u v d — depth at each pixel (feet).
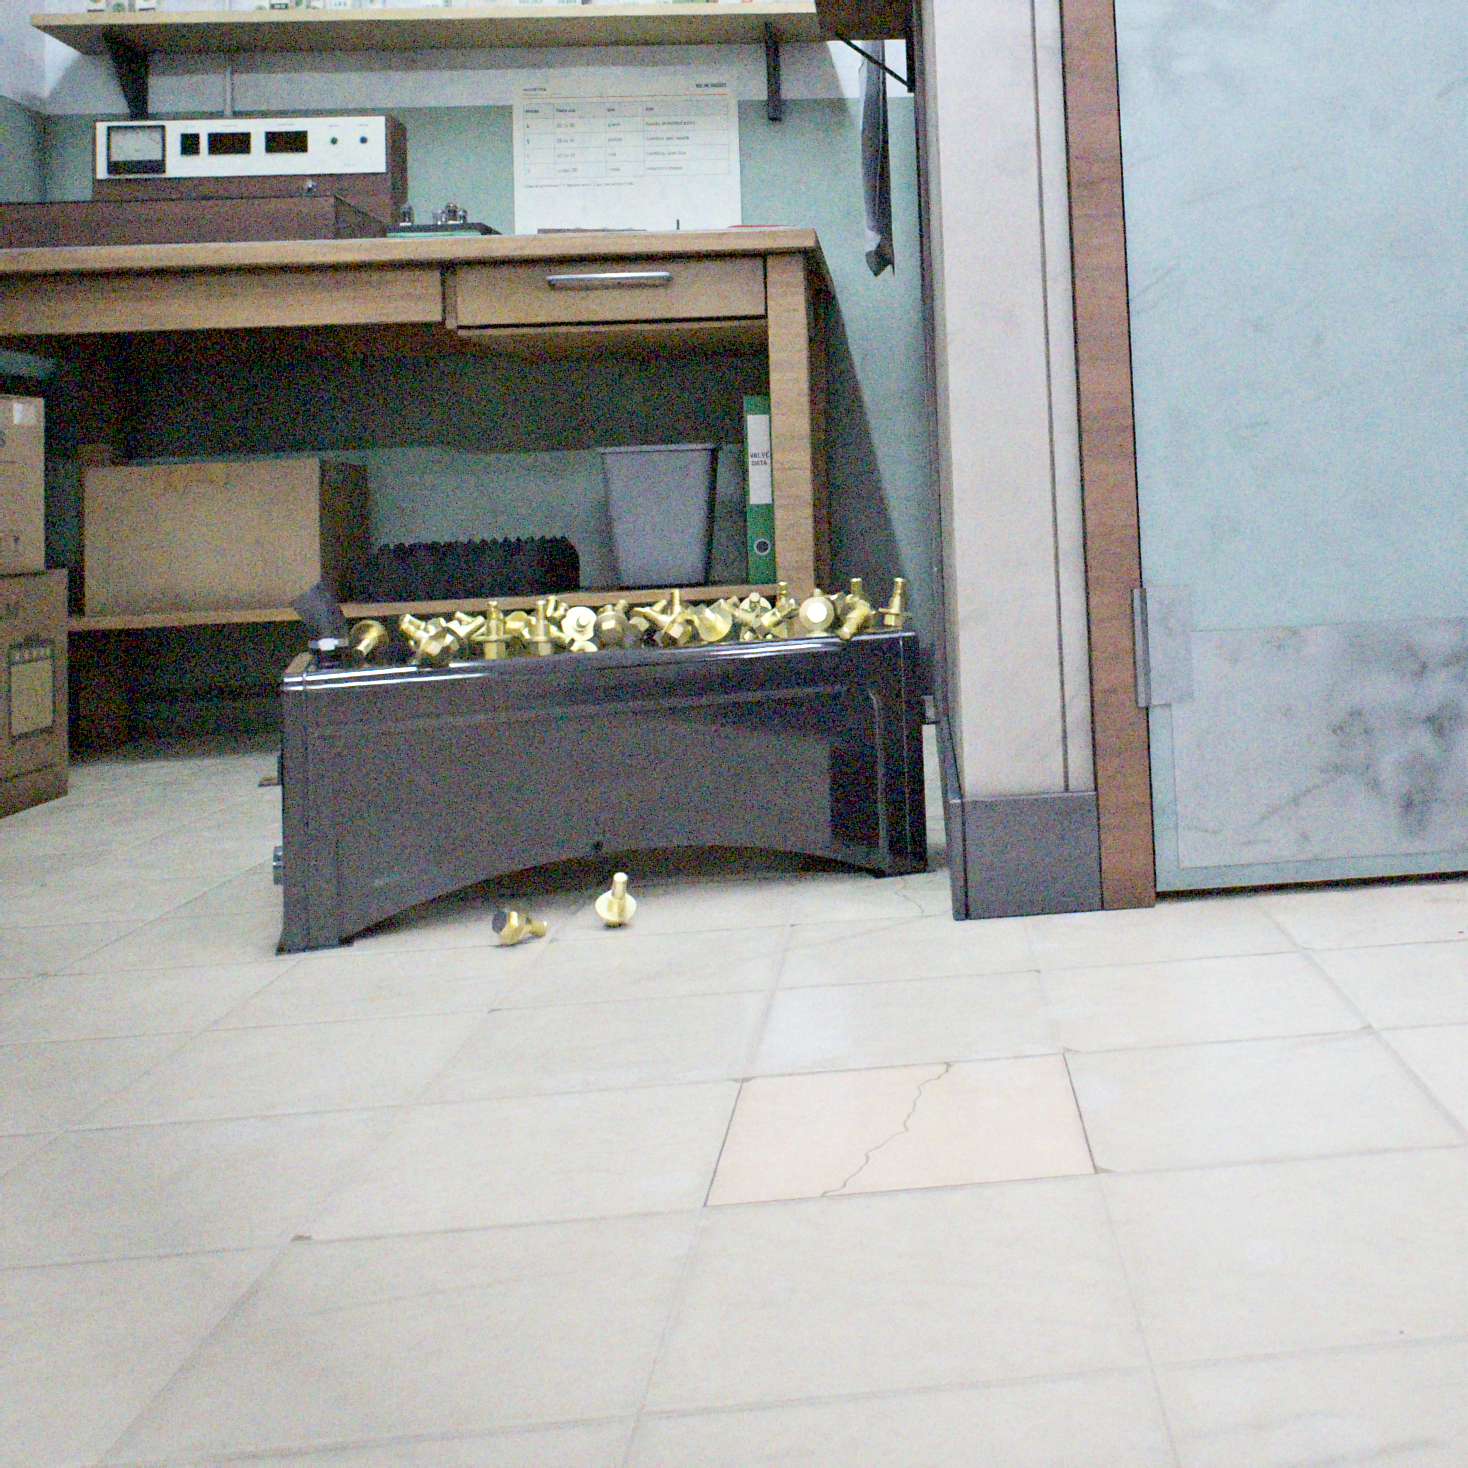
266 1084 3.566
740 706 5.243
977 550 4.837
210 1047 3.848
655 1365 2.296
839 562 10.621
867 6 7.487
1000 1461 2.027
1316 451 4.939
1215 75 4.993
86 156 10.363
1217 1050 3.507
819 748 5.324
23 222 8.652
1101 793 4.781
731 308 8.851
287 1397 2.255
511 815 4.970
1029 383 4.886
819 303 10.466
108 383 10.028
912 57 7.812
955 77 4.931
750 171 10.747
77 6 10.423
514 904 4.699
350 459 10.382
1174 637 4.853
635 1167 3.010
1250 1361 2.235
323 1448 2.124
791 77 10.816
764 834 5.239
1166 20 4.991
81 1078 3.664
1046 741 4.816
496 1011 4.034
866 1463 2.035
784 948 4.505
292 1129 3.285
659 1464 2.054
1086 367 4.866
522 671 4.981
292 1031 3.945
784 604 5.358
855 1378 2.238
